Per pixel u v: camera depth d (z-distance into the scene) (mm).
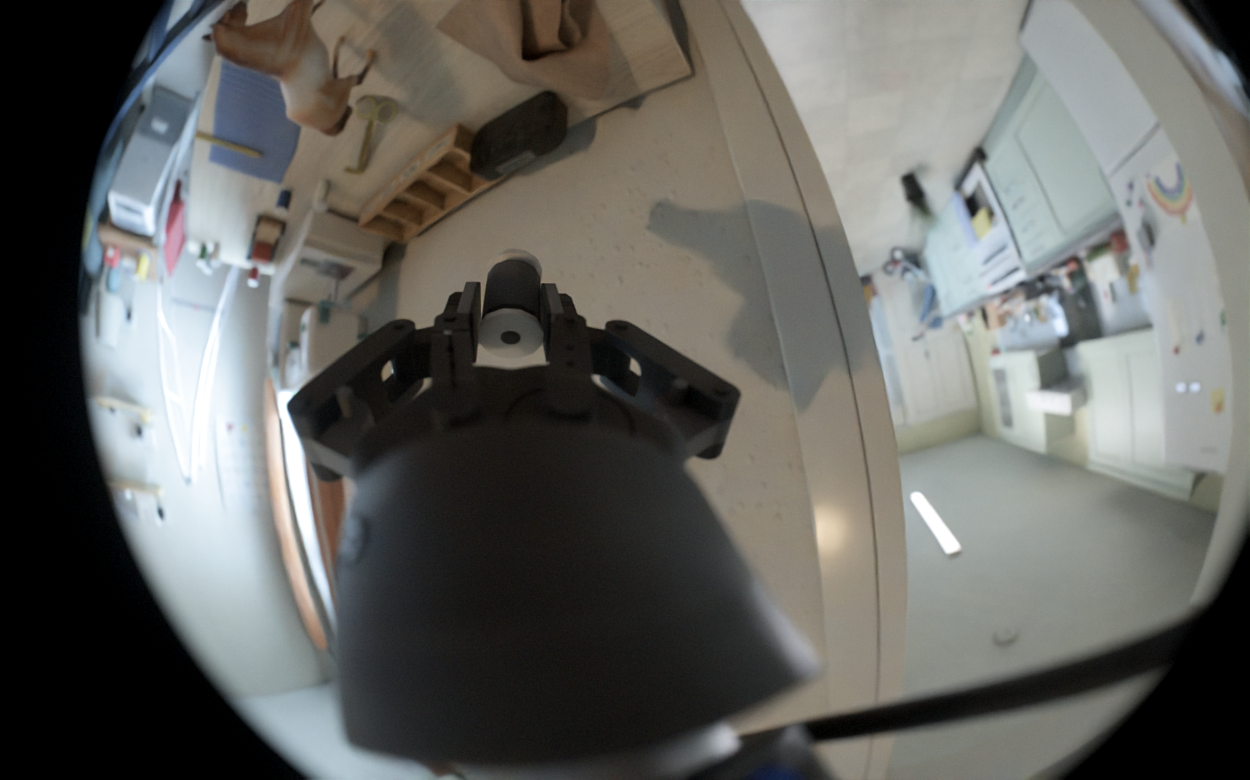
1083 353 1320
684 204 393
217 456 607
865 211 2638
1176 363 431
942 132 1652
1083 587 584
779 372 331
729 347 351
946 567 1383
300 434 55
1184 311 389
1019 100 1183
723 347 353
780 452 318
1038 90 956
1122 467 867
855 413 287
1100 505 989
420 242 582
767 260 336
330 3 148
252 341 972
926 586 1298
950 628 898
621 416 93
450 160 438
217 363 737
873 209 2617
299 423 54
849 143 1749
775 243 336
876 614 239
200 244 282
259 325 1027
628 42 338
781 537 301
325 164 341
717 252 371
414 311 553
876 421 279
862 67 1207
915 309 4115
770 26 1009
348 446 62
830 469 286
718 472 334
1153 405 689
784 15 961
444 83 317
